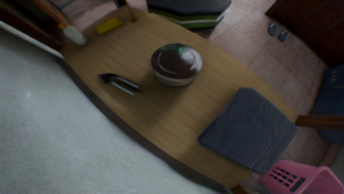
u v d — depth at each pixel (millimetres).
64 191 70
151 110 355
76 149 151
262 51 676
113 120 386
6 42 155
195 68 287
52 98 210
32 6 570
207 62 381
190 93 362
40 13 694
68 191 73
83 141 184
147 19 425
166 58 289
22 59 188
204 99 358
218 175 307
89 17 778
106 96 365
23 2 478
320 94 569
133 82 356
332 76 522
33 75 197
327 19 388
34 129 111
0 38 139
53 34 713
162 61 288
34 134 105
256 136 263
